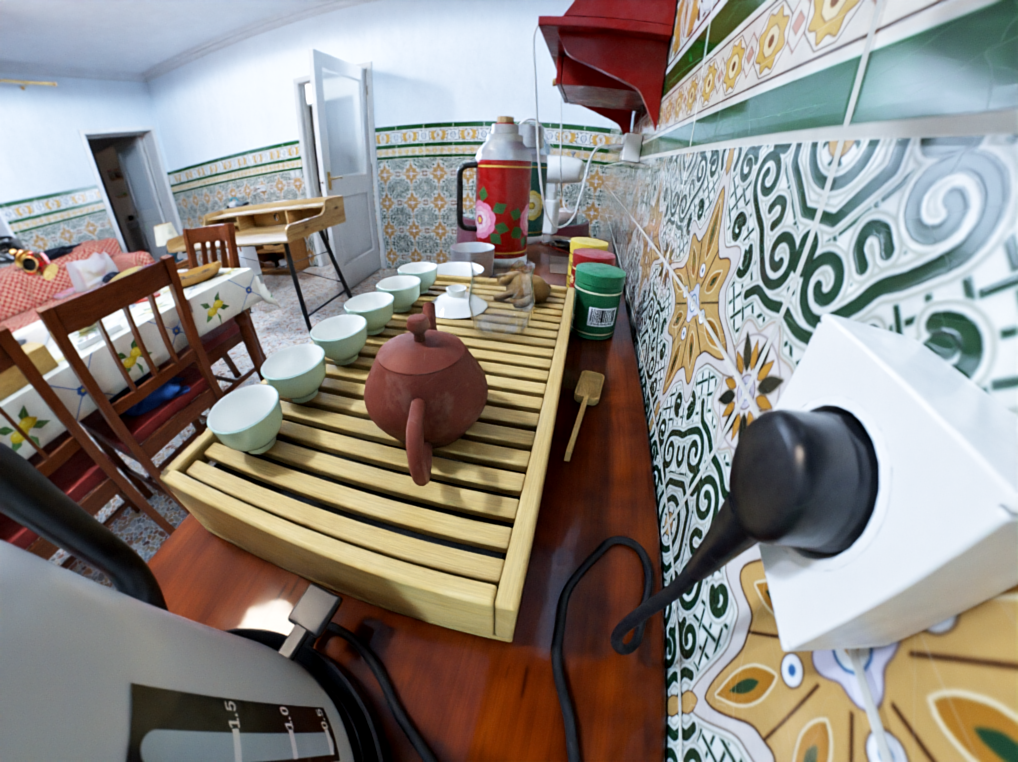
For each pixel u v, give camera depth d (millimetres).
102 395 629
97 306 565
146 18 1392
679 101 356
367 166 2769
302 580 217
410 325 212
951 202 56
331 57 1827
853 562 51
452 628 201
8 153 1433
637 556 253
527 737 150
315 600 173
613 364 487
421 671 178
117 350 694
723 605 151
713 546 86
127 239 3848
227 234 1221
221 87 2398
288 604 200
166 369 828
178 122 2644
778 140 146
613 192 1403
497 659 189
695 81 288
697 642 164
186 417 945
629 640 199
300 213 1952
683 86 335
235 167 2952
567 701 163
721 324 227
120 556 123
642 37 399
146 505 779
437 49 2132
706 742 116
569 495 303
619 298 512
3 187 1479
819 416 64
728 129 214
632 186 784
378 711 154
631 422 387
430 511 203
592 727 154
